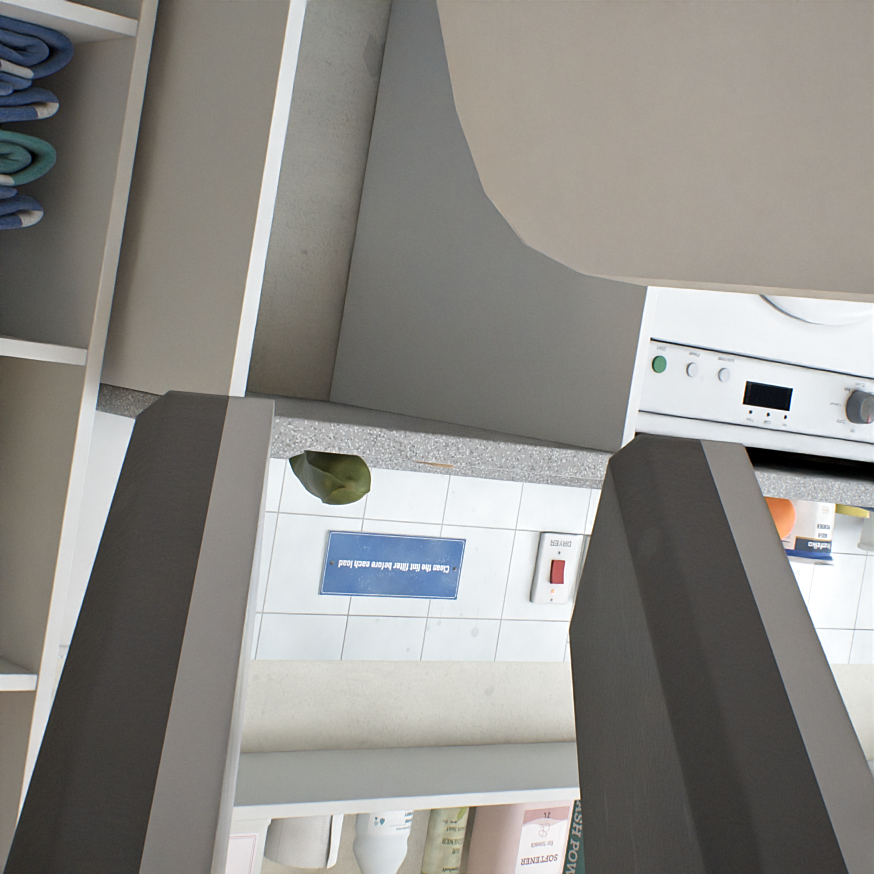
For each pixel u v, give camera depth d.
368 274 2.416
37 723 1.813
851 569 3.265
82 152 1.855
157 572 0.095
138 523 0.099
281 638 2.462
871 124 0.507
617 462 0.117
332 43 2.393
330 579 2.499
